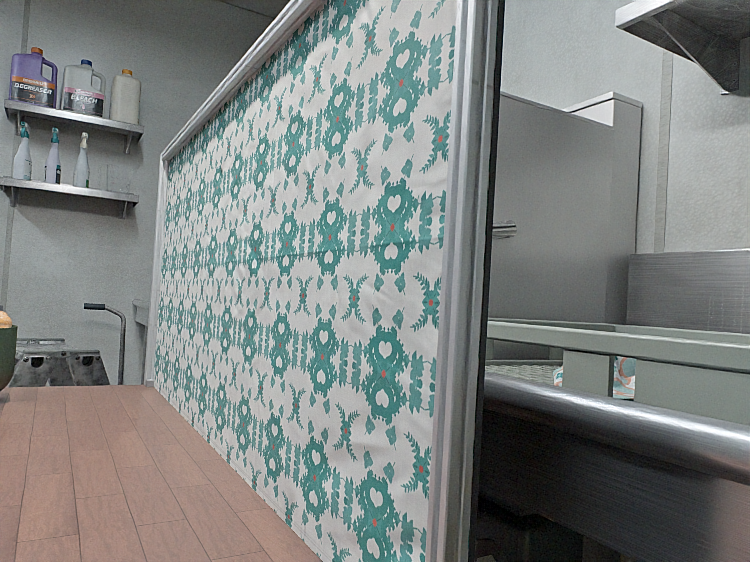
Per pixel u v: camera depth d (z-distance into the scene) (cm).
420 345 41.9
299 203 64.8
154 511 62.9
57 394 125.1
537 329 61.0
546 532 55.1
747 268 99.3
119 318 290.3
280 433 65.1
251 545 55.9
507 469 52.1
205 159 108.7
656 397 48.8
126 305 291.9
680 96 117.8
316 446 56.4
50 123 274.5
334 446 53.0
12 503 62.7
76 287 280.5
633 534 40.7
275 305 69.4
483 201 36.2
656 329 101.4
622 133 121.5
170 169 142.7
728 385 43.7
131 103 272.0
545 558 55.1
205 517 62.1
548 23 152.1
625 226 122.1
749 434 33.2
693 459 35.3
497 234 98.3
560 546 56.1
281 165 71.0
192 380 105.6
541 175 108.1
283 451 63.9
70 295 279.2
